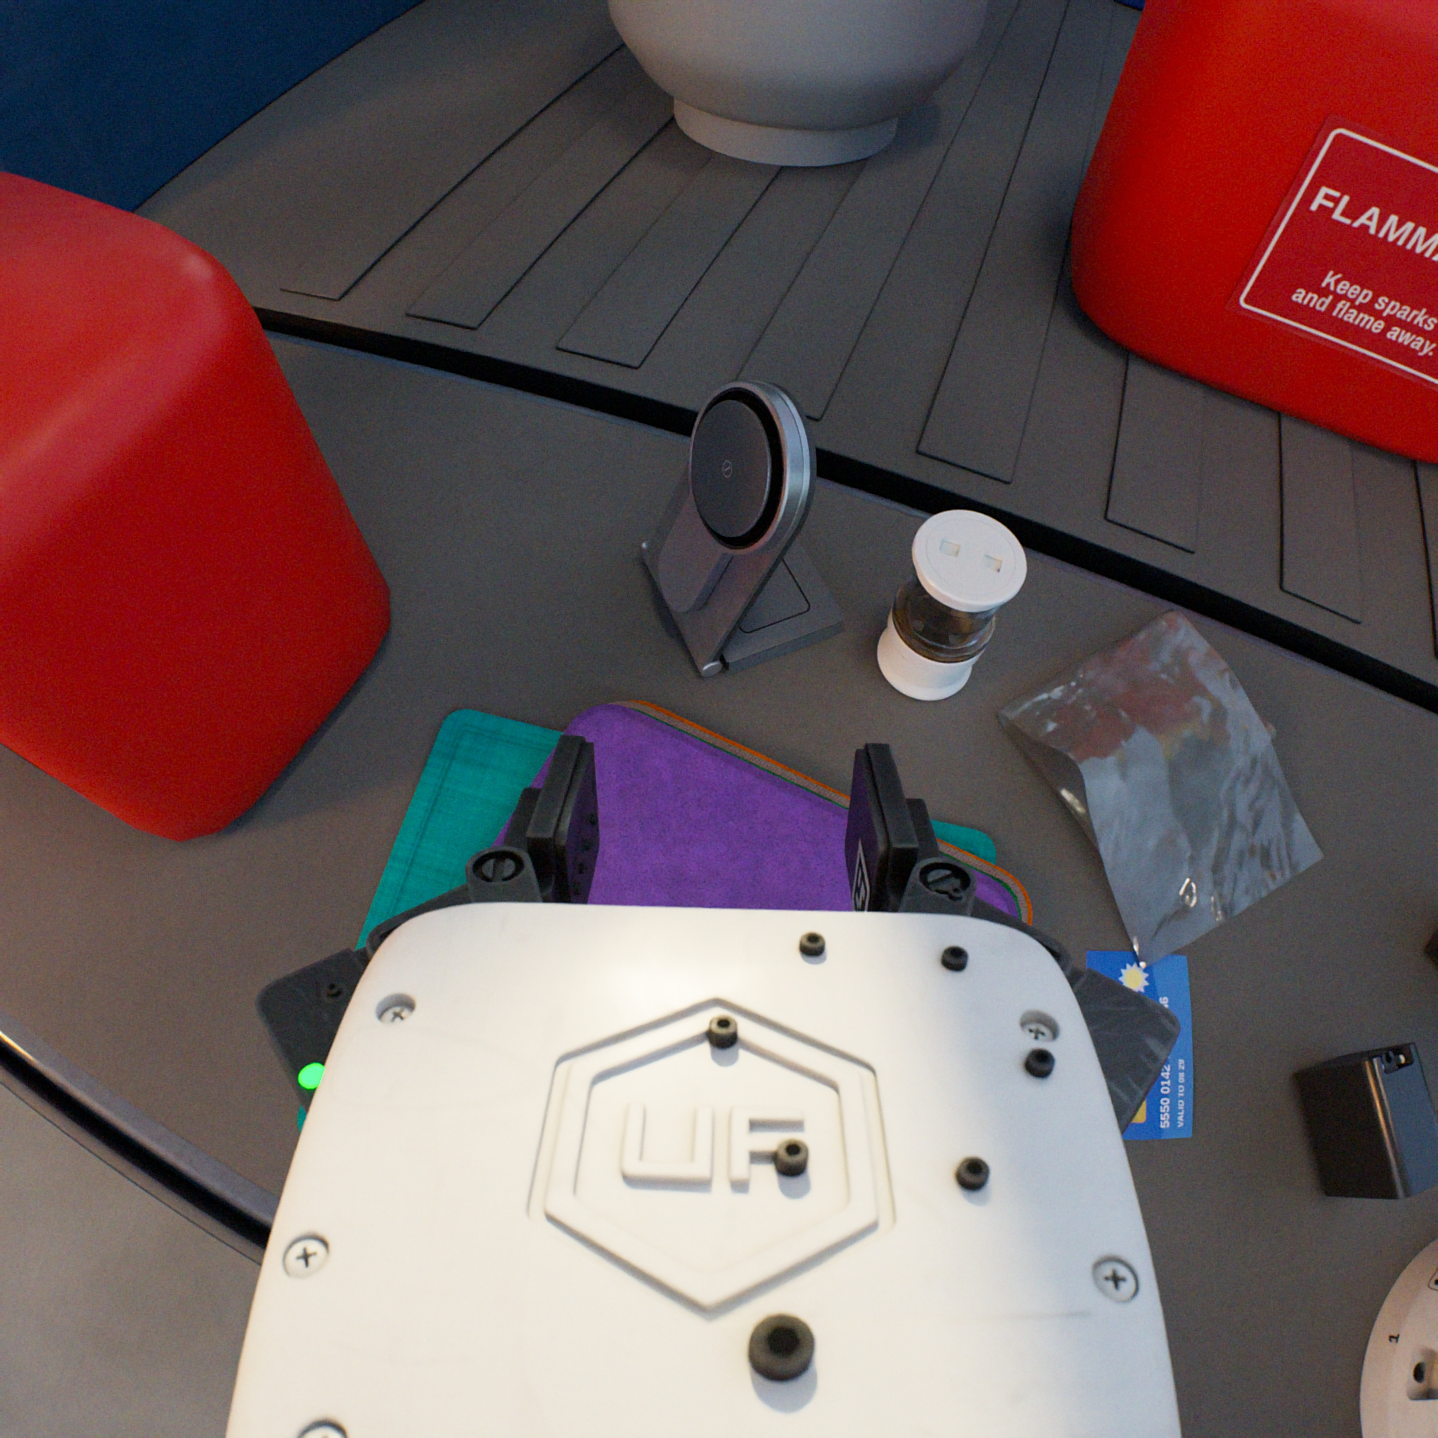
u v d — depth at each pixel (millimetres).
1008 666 435
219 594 296
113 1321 914
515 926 118
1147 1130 332
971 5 517
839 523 472
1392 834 396
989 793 403
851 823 193
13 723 251
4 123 483
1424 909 377
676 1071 97
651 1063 98
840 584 454
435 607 441
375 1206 79
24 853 371
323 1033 124
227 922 363
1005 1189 83
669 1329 68
